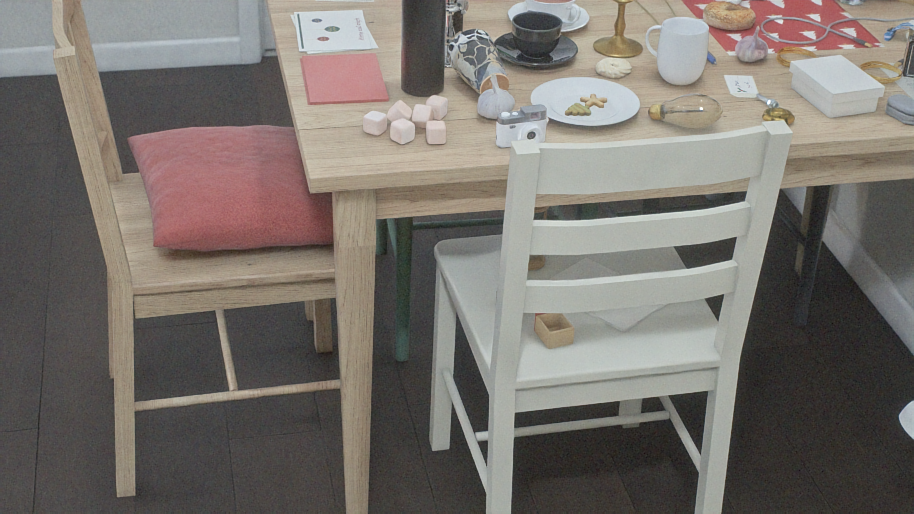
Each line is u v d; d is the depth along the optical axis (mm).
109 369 2984
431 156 2220
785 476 2755
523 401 2269
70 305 3179
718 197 3635
